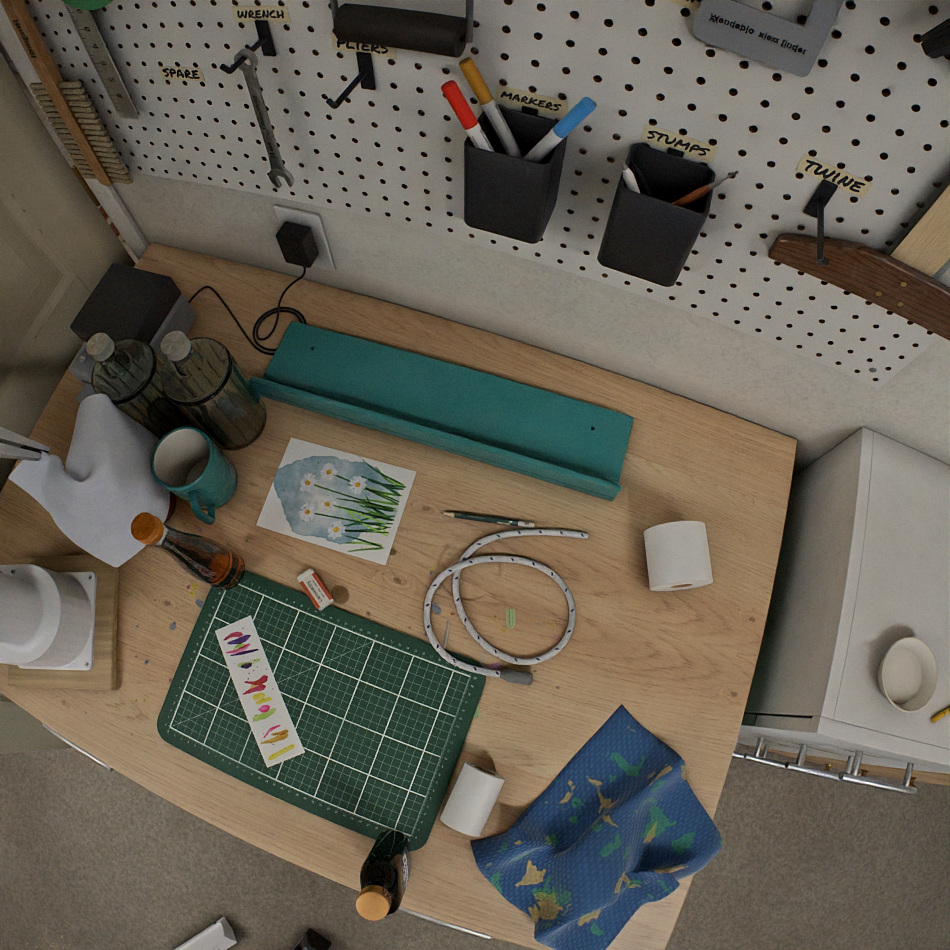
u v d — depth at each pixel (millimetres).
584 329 745
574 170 488
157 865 1297
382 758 631
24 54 482
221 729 634
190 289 844
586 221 541
